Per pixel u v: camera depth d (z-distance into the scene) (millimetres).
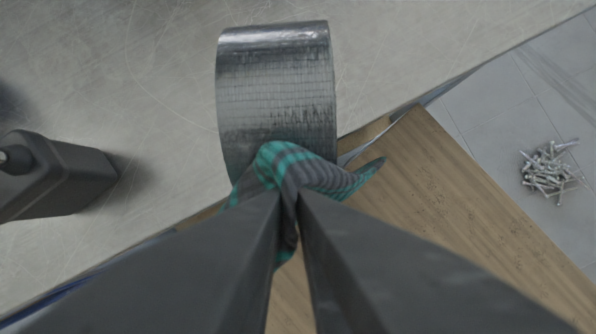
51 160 160
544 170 1034
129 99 220
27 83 225
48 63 225
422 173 392
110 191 216
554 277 375
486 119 1084
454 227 386
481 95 1090
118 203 216
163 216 213
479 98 1090
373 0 214
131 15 224
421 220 389
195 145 215
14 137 156
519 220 382
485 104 1088
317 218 65
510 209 383
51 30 227
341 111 210
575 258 1038
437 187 390
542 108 1076
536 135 1071
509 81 1088
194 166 214
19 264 217
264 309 69
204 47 219
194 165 214
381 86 210
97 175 193
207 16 220
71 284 691
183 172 214
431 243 50
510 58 1092
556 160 1020
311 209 72
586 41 1080
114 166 217
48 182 159
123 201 215
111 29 224
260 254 58
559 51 1084
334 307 68
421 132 396
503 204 384
